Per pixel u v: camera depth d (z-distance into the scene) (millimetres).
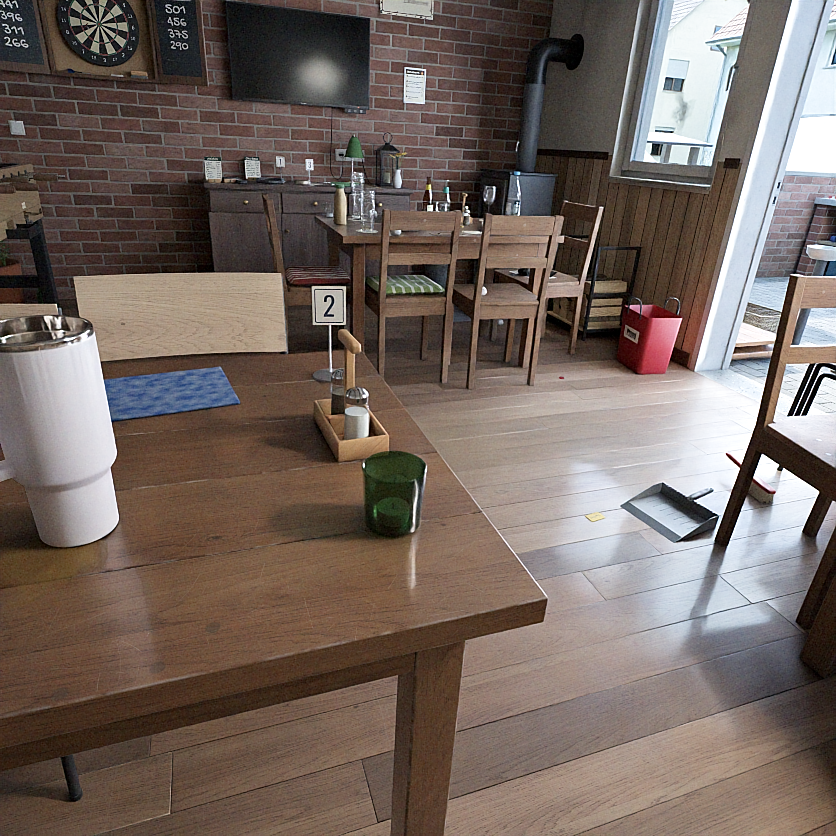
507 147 4871
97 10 3627
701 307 3434
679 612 1650
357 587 588
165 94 3965
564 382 3251
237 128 4184
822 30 2857
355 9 4118
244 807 1113
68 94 3797
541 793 1166
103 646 505
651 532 1996
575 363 3554
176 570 597
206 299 1507
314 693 608
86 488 602
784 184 6110
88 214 4108
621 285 3972
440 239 2893
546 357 3630
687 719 1336
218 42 3943
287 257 4245
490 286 3244
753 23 2947
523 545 1893
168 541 638
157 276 1457
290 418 933
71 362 545
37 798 1109
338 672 607
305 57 4076
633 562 1844
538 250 3147
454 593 587
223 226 4022
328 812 1113
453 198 4901
